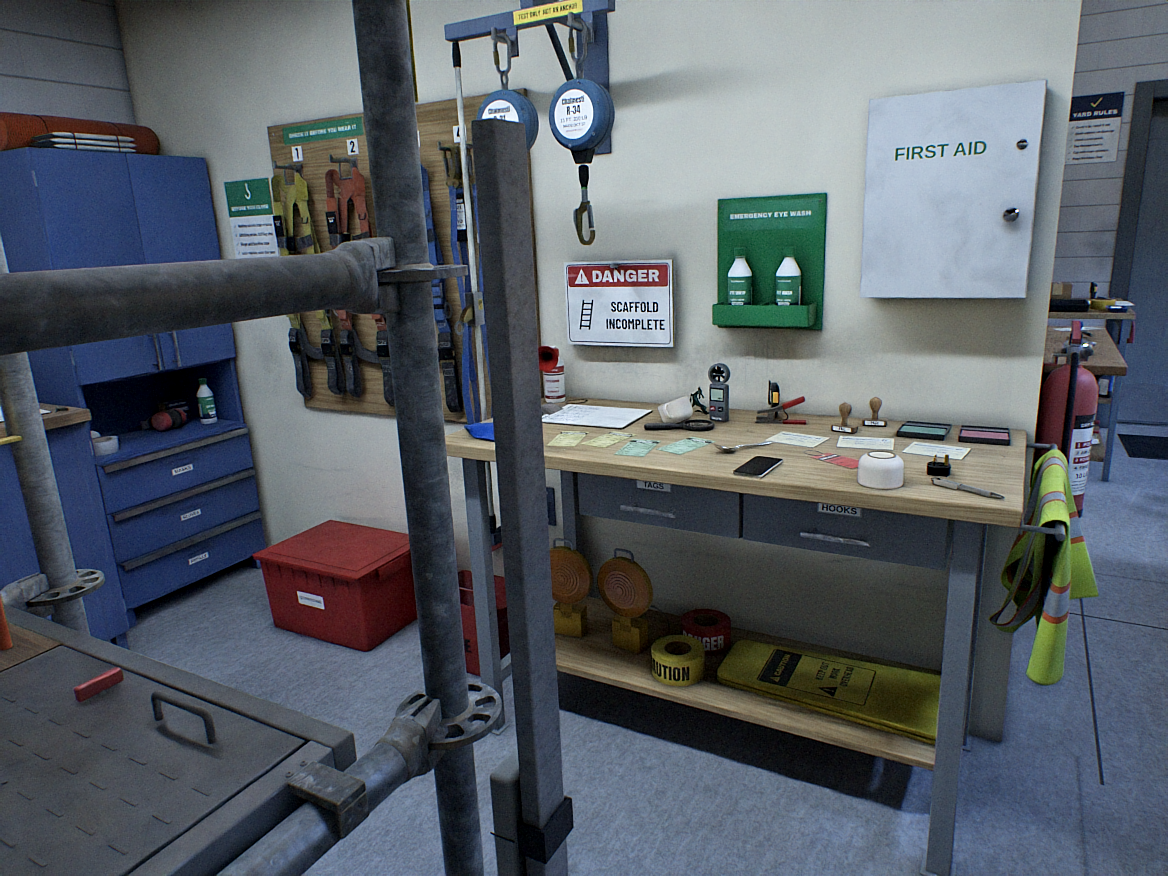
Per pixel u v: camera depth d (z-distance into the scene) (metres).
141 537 3.056
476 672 2.627
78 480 2.678
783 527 1.730
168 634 3.011
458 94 2.144
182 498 3.165
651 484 1.865
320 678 2.661
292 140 2.902
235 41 2.947
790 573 2.374
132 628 3.071
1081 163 4.956
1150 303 5.085
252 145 3.034
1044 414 2.101
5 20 2.888
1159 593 2.983
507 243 0.684
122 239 2.892
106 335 0.518
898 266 1.881
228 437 3.326
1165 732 2.198
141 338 2.987
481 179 0.671
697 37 2.126
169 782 0.757
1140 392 5.227
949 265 1.827
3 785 0.764
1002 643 2.122
